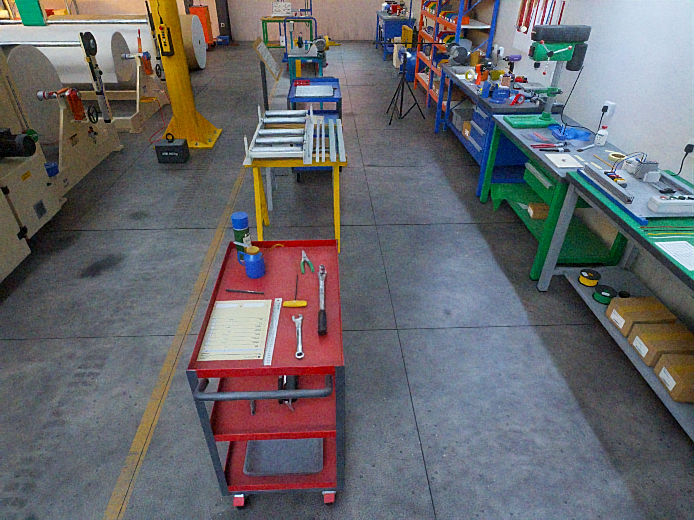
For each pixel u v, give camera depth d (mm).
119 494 1851
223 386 1718
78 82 5820
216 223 3773
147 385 2328
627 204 2161
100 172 4683
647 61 2778
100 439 2065
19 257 3069
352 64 9658
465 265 3255
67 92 4200
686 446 2039
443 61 6125
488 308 2851
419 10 9313
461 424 2135
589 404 2233
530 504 1820
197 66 8959
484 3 5559
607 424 2136
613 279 2814
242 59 10134
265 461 1805
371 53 10828
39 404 2227
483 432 2099
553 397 2268
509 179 4116
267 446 1861
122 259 3314
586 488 1876
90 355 2505
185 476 1917
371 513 1789
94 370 2413
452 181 4504
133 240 3541
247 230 1790
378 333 2657
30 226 3298
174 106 5224
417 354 2516
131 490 1865
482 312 2818
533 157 2982
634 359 2249
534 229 3340
